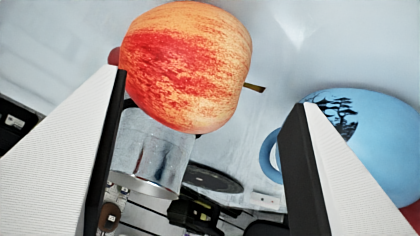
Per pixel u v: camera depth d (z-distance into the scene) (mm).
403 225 71
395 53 245
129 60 216
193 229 2007
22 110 1483
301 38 258
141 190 472
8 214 54
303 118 88
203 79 205
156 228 2197
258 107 372
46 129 67
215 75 206
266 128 413
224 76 208
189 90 207
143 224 2138
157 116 225
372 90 290
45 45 380
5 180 58
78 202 58
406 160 254
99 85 78
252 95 353
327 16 232
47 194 58
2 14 347
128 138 407
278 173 335
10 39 391
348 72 278
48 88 495
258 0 236
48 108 578
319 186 76
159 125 411
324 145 82
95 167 67
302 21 242
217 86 208
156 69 208
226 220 2592
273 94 340
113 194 2000
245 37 221
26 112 1493
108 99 76
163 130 411
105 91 77
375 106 265
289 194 86
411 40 230
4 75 498
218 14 219
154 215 2192
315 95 292
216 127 228
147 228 2155
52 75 449
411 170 256
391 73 265
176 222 1935
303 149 83
